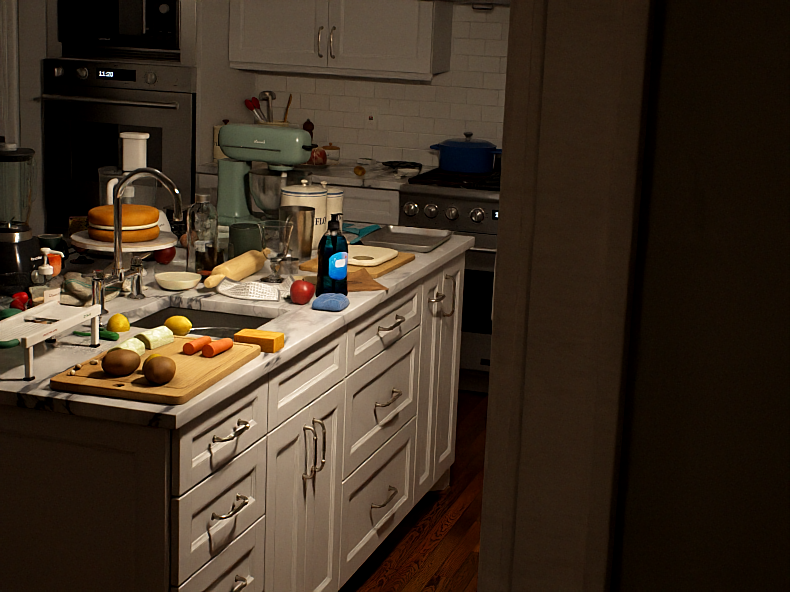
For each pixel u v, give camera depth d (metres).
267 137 4.763
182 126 6.393
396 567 4.369
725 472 0.963
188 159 6.416
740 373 0.947
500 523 1.007
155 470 2.858
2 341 2.917
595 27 0.918
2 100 6.551
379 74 6.433
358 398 3.943
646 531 0.988
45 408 2.875
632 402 0.974
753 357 0.942
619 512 0.992
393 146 6.792
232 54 6.616
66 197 6.649
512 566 1.009
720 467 0.963
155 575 2.906
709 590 0.983
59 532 2.969
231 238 4.250
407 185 6.069
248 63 6.624
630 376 0.971
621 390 0.953
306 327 3.525
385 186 6.165
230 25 6.591
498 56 6.551
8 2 6.489
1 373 3.017
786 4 0.893
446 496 4.993
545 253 0.958
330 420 3.738
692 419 0.963
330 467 3.778
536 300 0.966
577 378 0.967
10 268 3.687
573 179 0.942
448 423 4.921
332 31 6.411
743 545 0.969
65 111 6.563
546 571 1.001
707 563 0.979
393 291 4.066
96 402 2.843
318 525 3.734
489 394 1.005
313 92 6.866
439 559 4.443
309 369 3.547
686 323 0.952
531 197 0.951
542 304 0.965
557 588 1.001
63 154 6.610
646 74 0.911
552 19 0.926
